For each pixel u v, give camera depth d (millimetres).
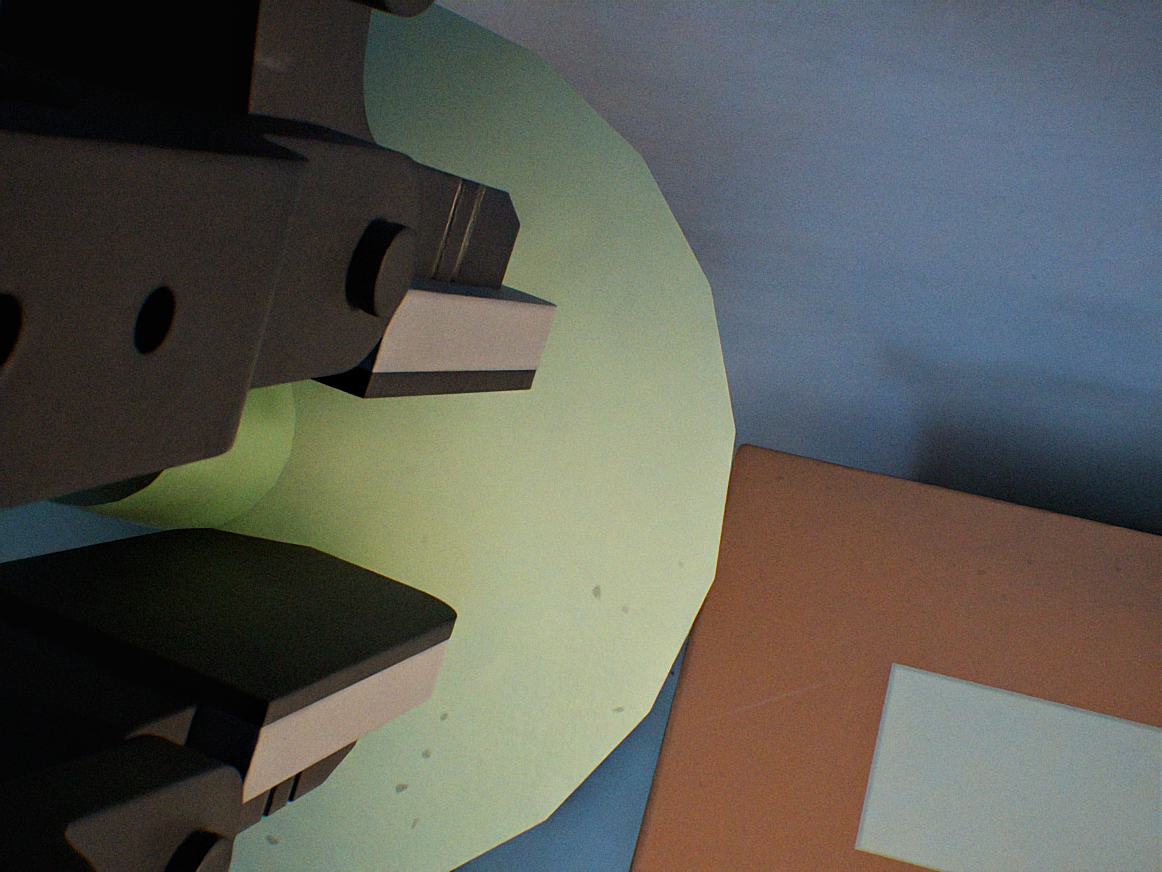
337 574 133
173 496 116
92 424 58
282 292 80
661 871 312
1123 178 297
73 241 53
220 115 76
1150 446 389
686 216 340
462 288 114
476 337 113
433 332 105
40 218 51
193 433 65
